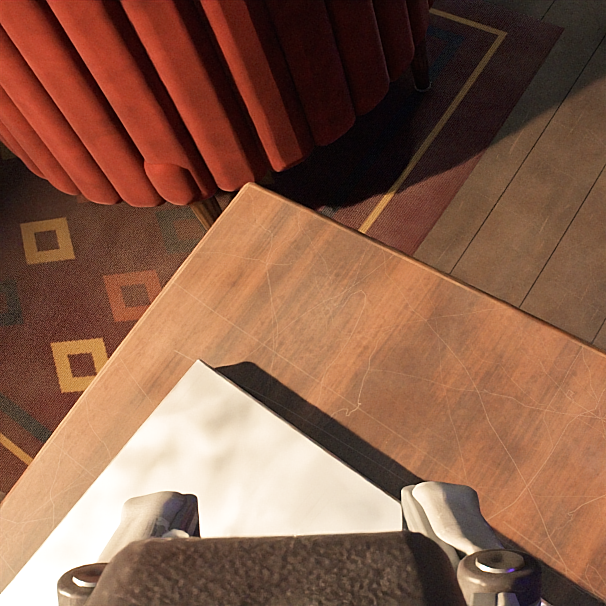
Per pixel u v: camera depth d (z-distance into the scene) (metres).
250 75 1.013
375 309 0.460
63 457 0.460
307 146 1.164
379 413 0.433
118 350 0.484
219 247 0.500
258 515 0.407
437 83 1.476
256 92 1.040
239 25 0.945
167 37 0.924
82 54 0.934
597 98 1.398
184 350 0.474
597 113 1.385
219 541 0.056
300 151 1.162
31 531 0.444
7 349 1.415
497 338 0.438
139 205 1.201
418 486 0.154
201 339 0.475
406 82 1.491
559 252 1.286
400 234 1.353
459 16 1.538
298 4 0.967
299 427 0.439
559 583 0.377
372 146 1.442
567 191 1.330
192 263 0.499
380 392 0.438
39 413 1.346
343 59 1.098
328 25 1.030
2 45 0.930
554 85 1.429
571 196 1.325
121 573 0.051
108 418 0.465
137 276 1.425
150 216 1.476
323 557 0.053
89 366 1.365
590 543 0.382
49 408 1.346
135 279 1.423
